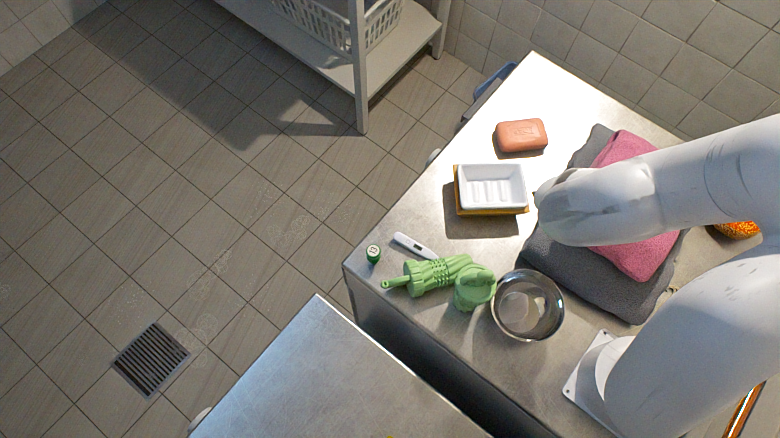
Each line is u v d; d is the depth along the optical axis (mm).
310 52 1933
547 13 1729
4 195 1914
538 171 901
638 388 433
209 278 1808
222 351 1711
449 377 963
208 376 1679
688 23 1441
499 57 2041
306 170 1989
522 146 894
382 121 2083
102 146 2006
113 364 1685
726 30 1388
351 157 2014
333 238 1879
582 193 498
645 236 473
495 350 777
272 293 1793
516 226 858
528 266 831
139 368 1682
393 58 1931
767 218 369
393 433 728
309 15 1818
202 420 729
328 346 773
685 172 421
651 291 758
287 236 1878
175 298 1777
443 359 864
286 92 2127
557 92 968
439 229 853
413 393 750
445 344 780
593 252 774
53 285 1784
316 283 1811
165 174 1965
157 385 1662
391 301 804
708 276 358
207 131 2044
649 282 756
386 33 1949
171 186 1945
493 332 788
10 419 1613
